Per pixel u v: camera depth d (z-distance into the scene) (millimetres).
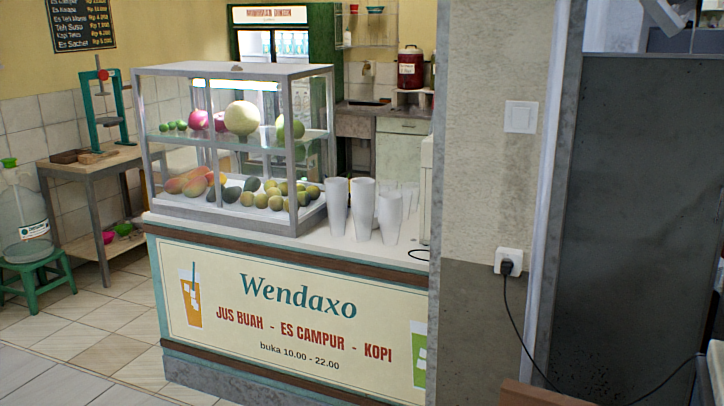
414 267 1970
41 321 3270
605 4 3609
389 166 4801
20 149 3466
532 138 1541
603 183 2076
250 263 2286
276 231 2212
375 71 5185
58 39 3593
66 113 3720
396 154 4740
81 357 2926
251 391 2502
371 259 2036
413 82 4836
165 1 4375
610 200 2084
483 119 1582
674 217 2010
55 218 3746
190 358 2630
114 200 4173
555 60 1573
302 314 2252
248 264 2292
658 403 2244
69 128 3755
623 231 2098
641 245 2087
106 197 4103
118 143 3953
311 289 2193
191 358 2627
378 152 4805
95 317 3304
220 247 2332
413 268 1973
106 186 4091
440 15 1569
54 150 3676
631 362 2239
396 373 2144
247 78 2051
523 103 1514
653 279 2106
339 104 5166
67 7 3622
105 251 3704
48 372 2810
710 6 7276
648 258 2090
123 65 4090
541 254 1918
